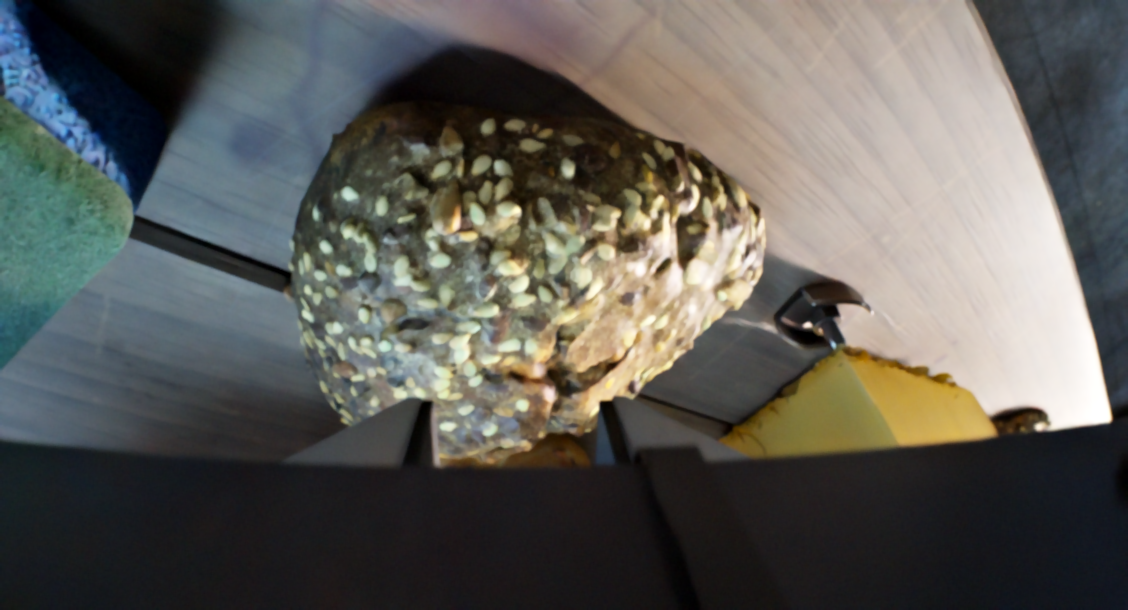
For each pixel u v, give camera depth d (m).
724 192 0.131
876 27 0.121
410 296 0.113
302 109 0.115
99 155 0.087
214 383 0.175
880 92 0.136
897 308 0.214
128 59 0.097
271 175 0.125
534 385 0.126
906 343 0.237
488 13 0.107
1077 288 0.237
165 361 0.163
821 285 0.190
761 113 0.136
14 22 0.076
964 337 0.246
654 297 0.127
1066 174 1.429
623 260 0.118
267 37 0.101
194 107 0.108
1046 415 0.353
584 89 0.124
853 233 0.175
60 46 0.084
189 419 0.188
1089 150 1.366
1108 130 1.314
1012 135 0.153
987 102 0.142
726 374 0.225
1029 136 0.157
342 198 0.108
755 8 0.115
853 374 0.217
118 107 0.094
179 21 0.094
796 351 0.223
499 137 0.109
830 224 0.170
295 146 0.121
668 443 0.078
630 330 0.131
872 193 0.163
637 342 0.136
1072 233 1.667
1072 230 1.654
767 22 0.118
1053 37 1.061
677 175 0.122
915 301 0.213
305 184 0.129
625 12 0.112
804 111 0.137
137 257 0.133
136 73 0.099
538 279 0.115
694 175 0.126
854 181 0.158
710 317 0.145
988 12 1.002
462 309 0.114
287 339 0.166
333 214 0.110
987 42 0.128
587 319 0.122
